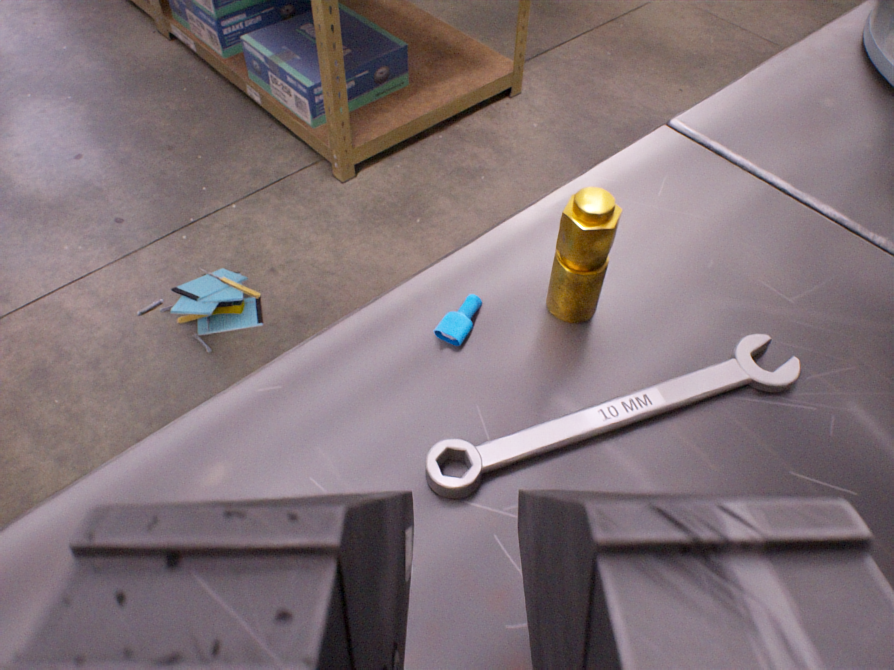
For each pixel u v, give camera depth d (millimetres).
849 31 438
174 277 1524
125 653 57
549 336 279
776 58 415
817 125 373
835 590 61
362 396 260
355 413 256
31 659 56
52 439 1269
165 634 58
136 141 1822
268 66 1747
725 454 248
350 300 1491
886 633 56
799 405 261
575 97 1981
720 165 350
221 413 254
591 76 2051
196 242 1592
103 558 66
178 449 245
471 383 265
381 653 95
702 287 298
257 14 1915
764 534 64
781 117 377
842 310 291
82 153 1788
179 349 1402
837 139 366
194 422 252
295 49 1748
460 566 221
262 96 1832
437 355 273
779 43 2196
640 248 312
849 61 415
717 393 260
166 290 1500
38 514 229
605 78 2046
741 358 268
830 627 57
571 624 79
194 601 61
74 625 59
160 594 62
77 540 65
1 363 1372
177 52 2098
